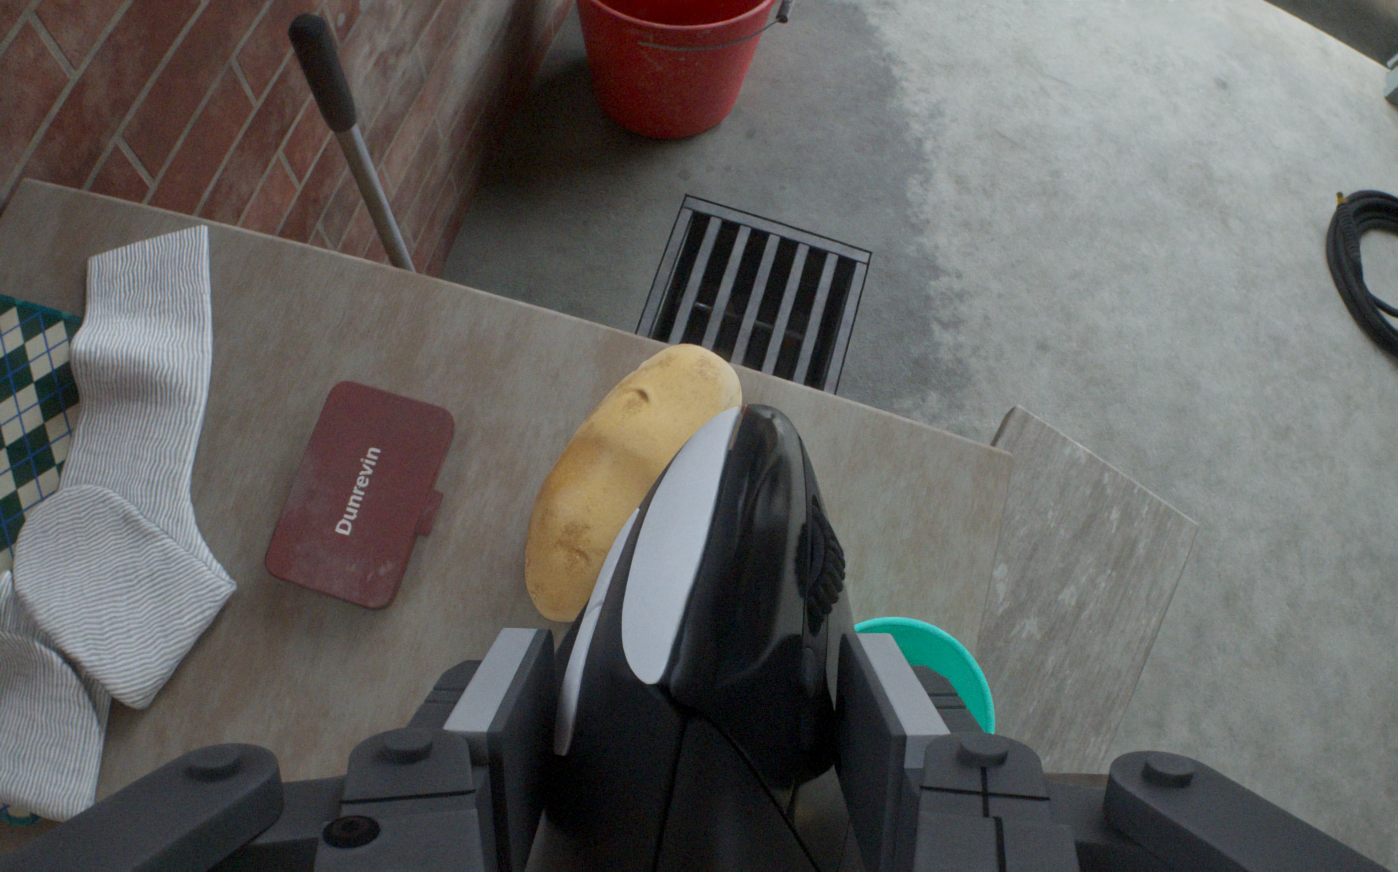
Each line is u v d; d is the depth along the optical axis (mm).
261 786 75
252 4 581
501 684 105
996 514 453
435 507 395
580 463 371
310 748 376
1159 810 79
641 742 102
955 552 445
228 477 396
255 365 410
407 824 63
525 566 386
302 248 427
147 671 358
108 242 410
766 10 1101
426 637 396
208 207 632
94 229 410
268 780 76
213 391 403
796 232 1336
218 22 550
